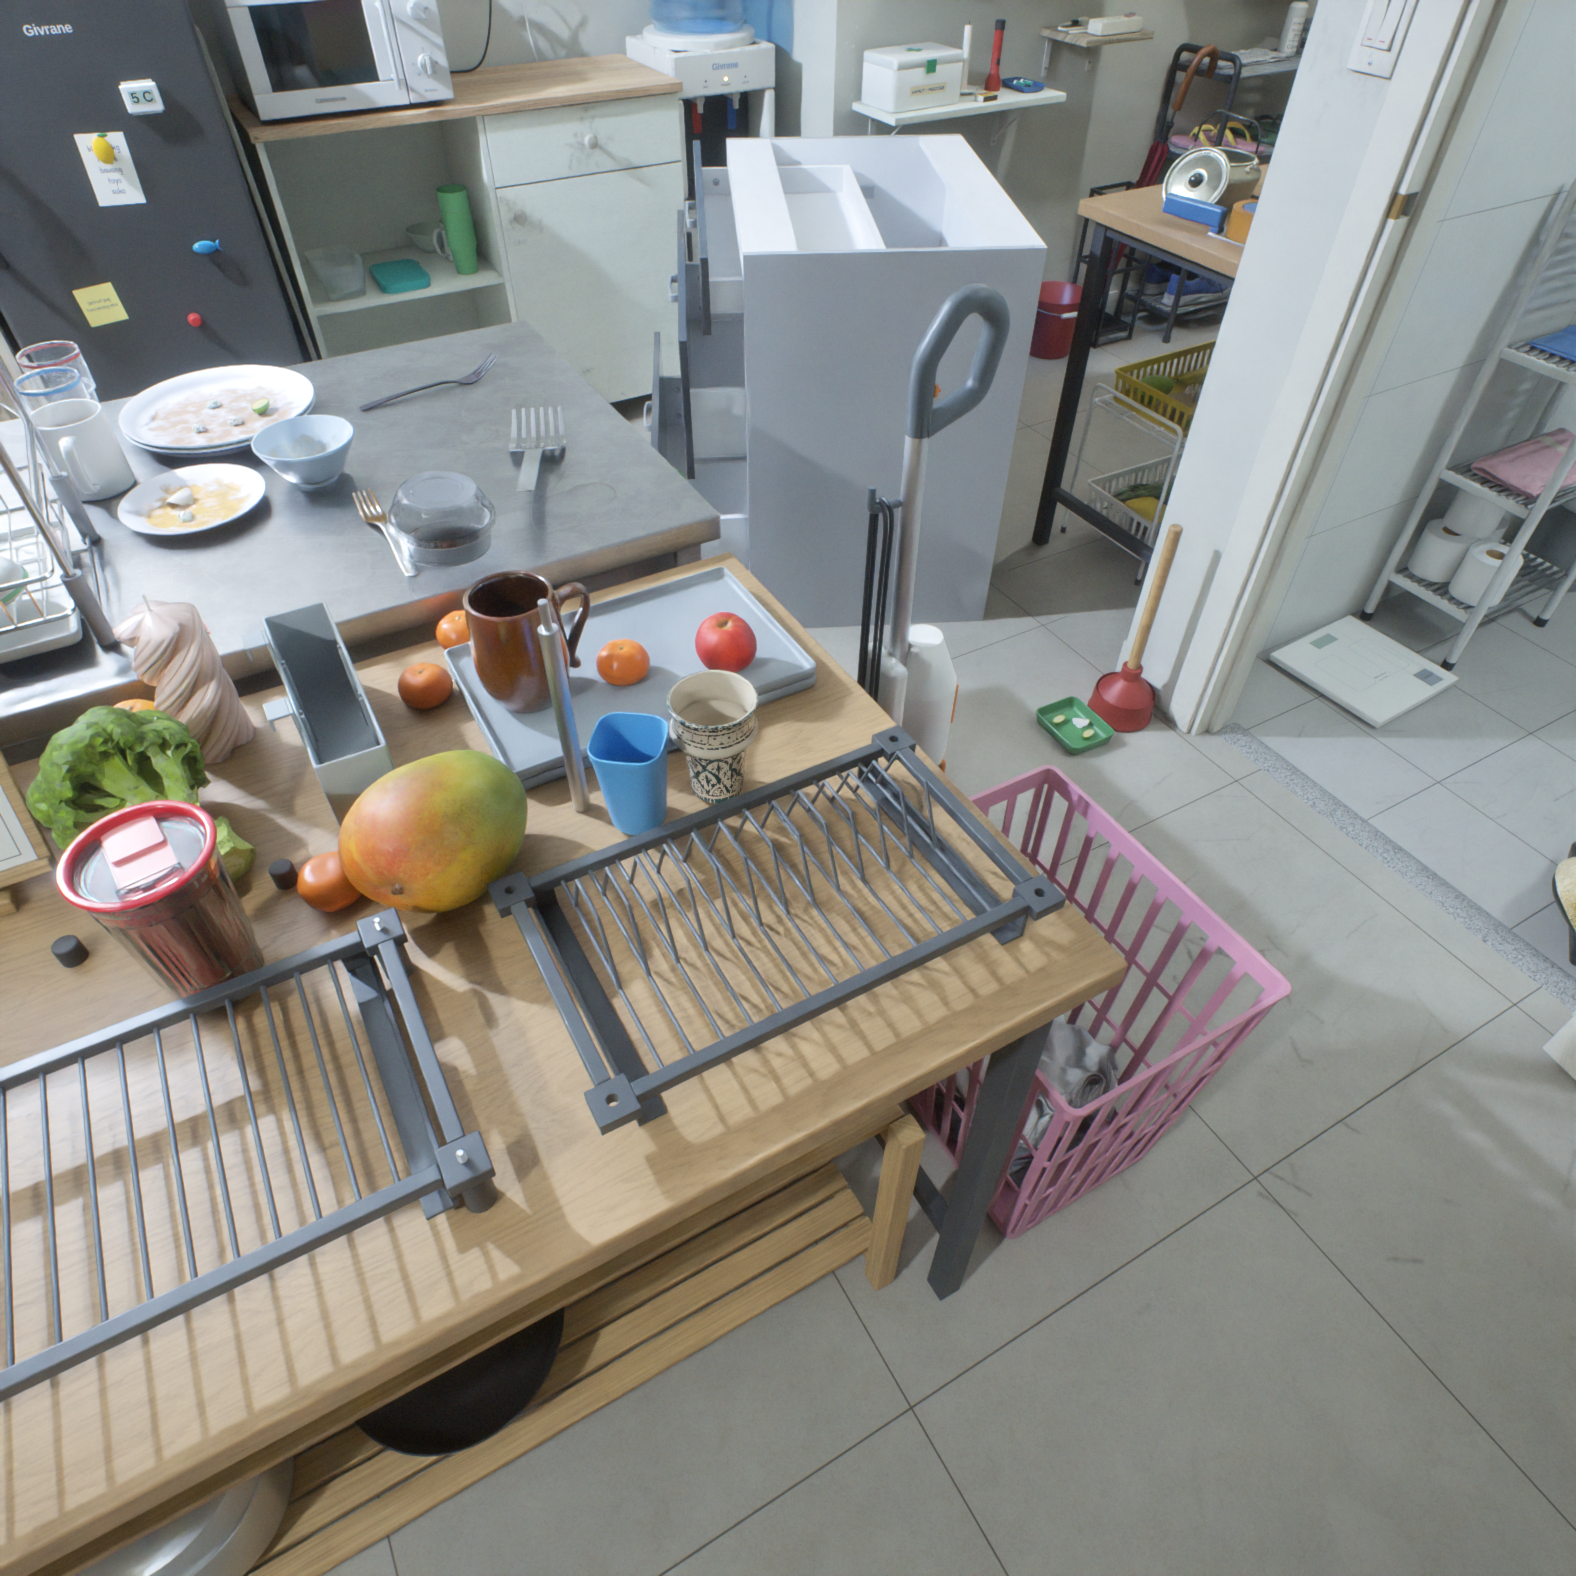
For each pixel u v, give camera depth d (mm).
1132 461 2993
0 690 1003
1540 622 2415
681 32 2839
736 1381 1295
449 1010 794
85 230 2099
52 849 910
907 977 816
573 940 838
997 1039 786
